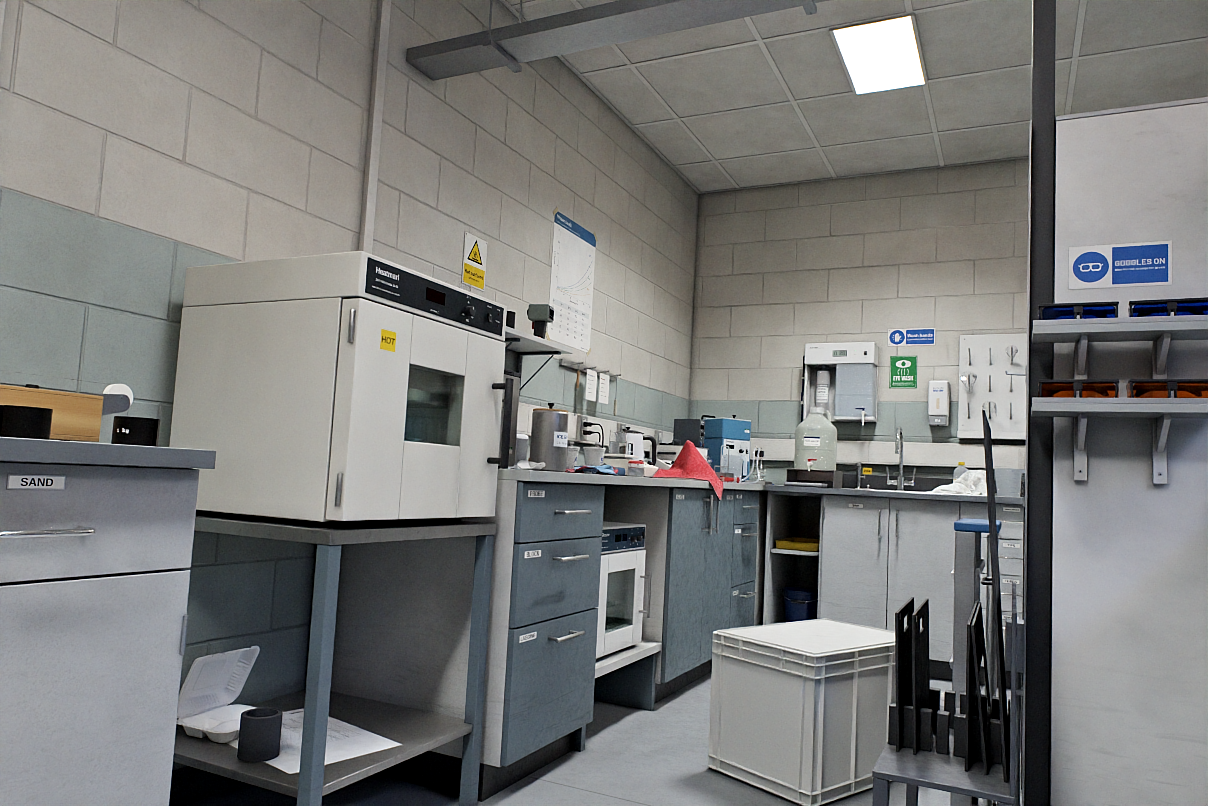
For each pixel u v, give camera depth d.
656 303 4.896
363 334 1.798
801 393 4.997
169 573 1.292
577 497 2.585
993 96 3.980
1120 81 3.777
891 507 4.170
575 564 2.578
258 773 1.787
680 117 4.388
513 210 3.493
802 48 3.637
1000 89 3.909
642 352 4.720
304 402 1.826
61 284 1.842
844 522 4.263
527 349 3.430
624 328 4.499
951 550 4.031
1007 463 4.517
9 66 1.742
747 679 2.533
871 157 4.780
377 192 2.749
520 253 3.546
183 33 2.104
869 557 4.193
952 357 4.737
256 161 2.310
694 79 3.967
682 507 3.408
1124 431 1.857
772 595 4.514
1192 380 1.729
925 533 4.089
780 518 4.651
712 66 3.835
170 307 2.080
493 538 2.279
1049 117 2.004
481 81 3.275
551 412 2.590
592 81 4.041
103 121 1.922
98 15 1.909
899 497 4.128
